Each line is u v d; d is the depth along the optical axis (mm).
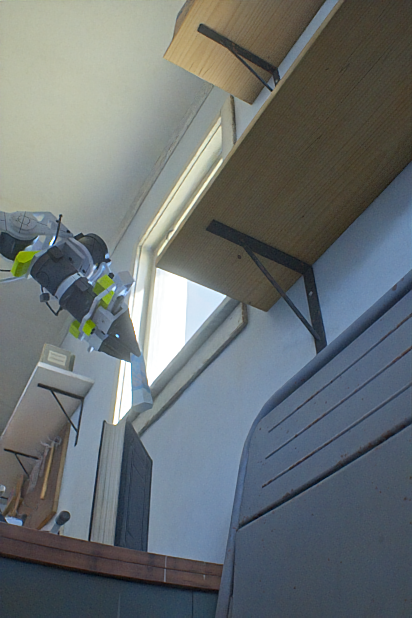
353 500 413
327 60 591
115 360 1759
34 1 1659
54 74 1871
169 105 1990
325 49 580
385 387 478
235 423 889
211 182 726
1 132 2044
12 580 532
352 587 369
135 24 1744
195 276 856
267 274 773
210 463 917
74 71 1867
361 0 535
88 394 1954
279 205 753
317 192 736
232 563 571
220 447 905
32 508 2006
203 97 1947
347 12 546
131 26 1749
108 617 562
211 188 729
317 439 542
